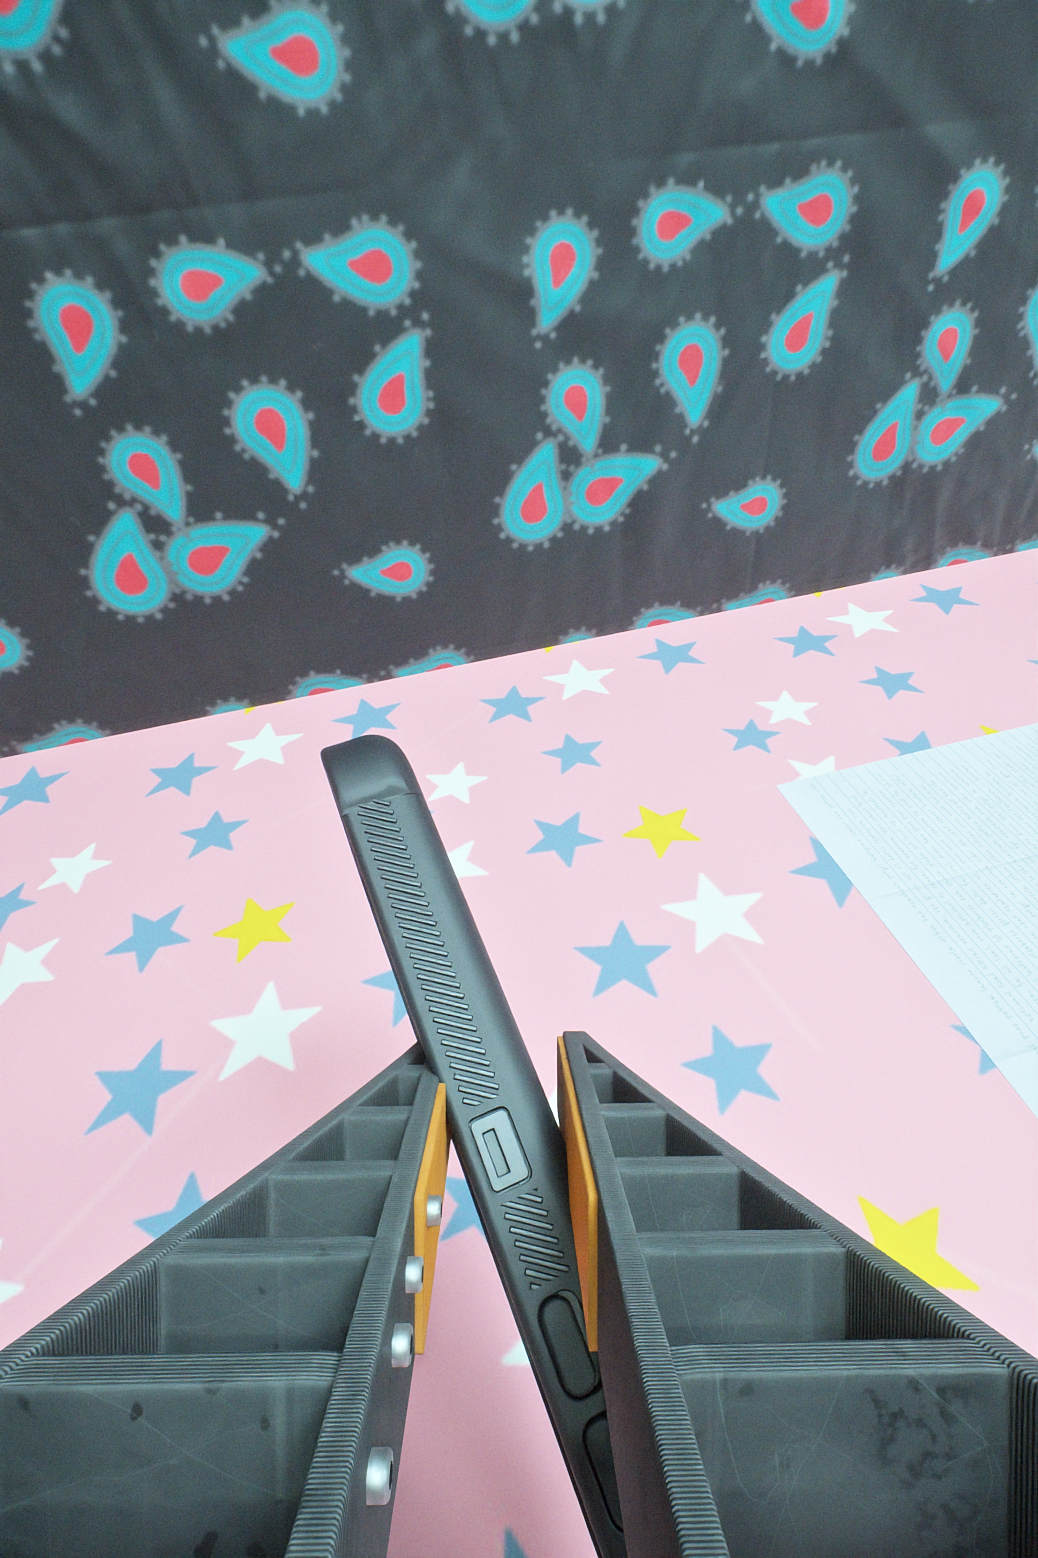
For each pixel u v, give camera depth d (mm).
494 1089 116
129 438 361
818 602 503
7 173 297
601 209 352
